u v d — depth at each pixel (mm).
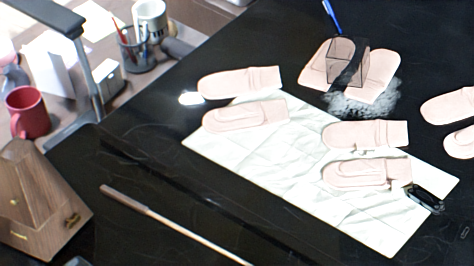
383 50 2185
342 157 1959
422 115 2052
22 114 2284
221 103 2056
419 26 2255
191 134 1991
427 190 1884
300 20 2255
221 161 1941
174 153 1953
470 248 1812
